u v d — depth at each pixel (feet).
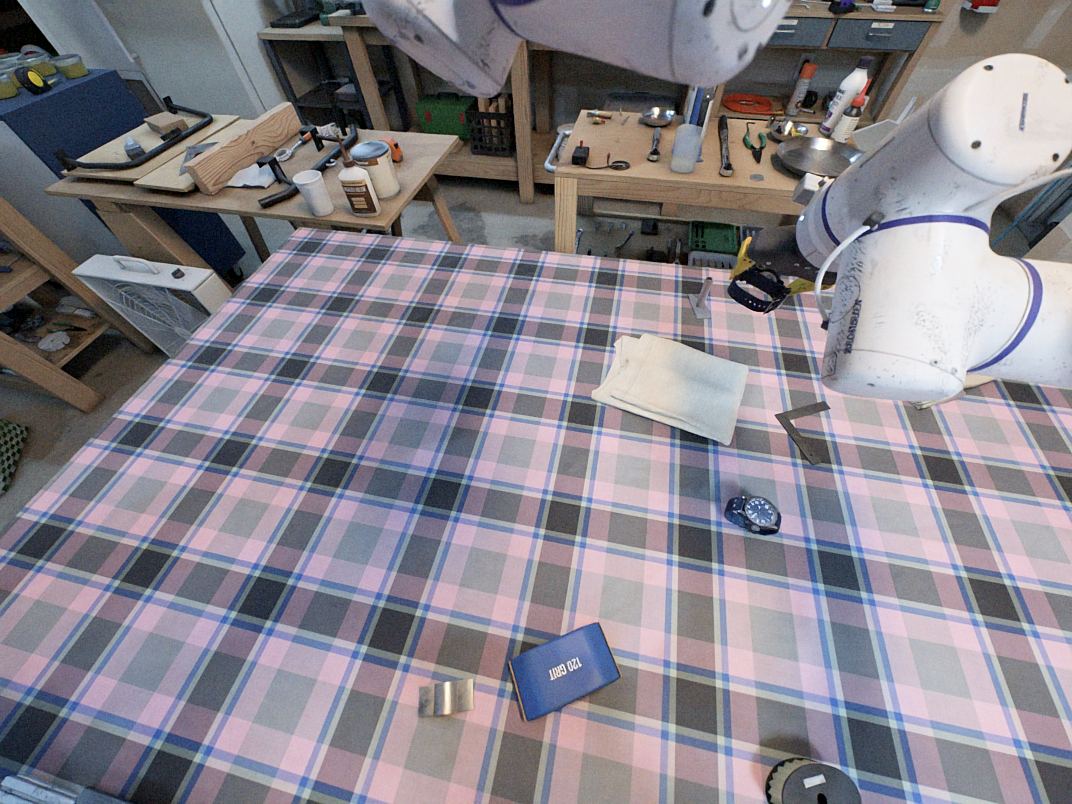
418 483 2.163
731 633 1.718
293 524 2.047
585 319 2.871
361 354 2.727
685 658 1.670
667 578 1.853
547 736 1.534
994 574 1.823
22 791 1.421
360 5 6.419
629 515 2.031
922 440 2.236
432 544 1.971
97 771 1.501
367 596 1.840
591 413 2.398
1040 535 1.918
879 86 7.080
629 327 2.813
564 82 8.273
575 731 1.541
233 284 7.210
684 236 4.880
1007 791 1.406
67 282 5.133
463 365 2.646
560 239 4.085
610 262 3.251
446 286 3.126
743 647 1.687
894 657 1.650
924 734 1.505
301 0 7.117
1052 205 7.413
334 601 1.831
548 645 1.608
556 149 4.022
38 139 4.423
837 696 1.581
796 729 1.526
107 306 5.588
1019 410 2.334
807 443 2.236
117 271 4.551
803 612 1.757
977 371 1.121
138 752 1.532
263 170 4.235
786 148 3.559
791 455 2.203
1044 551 1.875
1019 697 1.560
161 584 1.891
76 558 1.971
